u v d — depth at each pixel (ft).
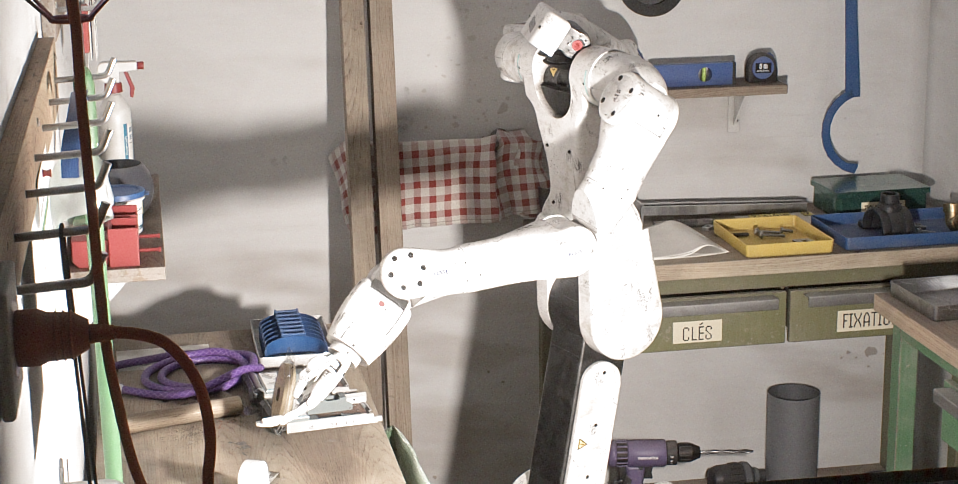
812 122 14.032
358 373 10.784
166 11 12.883
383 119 12.760
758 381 14.485
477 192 13.263
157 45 12.929
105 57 12.880
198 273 13.394
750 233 13.142
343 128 13.336
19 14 6.554
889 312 11.386
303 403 8.921
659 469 14.508
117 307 13.340
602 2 13.478
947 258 12.753
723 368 14.398
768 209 13.747
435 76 13.373
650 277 10.535
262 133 13.230
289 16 13.059
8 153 5.187
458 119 13.486
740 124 13.922
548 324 10.942
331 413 10.084
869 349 14.605
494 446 14.186
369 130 12.749
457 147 13.216
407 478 9.627
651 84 9.613
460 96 13.446
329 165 13.384
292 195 13.386
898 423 11.624
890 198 12.932
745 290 13.240
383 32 12.708
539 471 10.914
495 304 13.899
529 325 13.994
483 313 13.898
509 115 13.554
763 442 14.627
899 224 12.879
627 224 10.379
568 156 10.335
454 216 13.333
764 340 12.680
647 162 9.653
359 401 10.255
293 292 13.569
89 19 4.482
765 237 13.022
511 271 9.476
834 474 14.453
